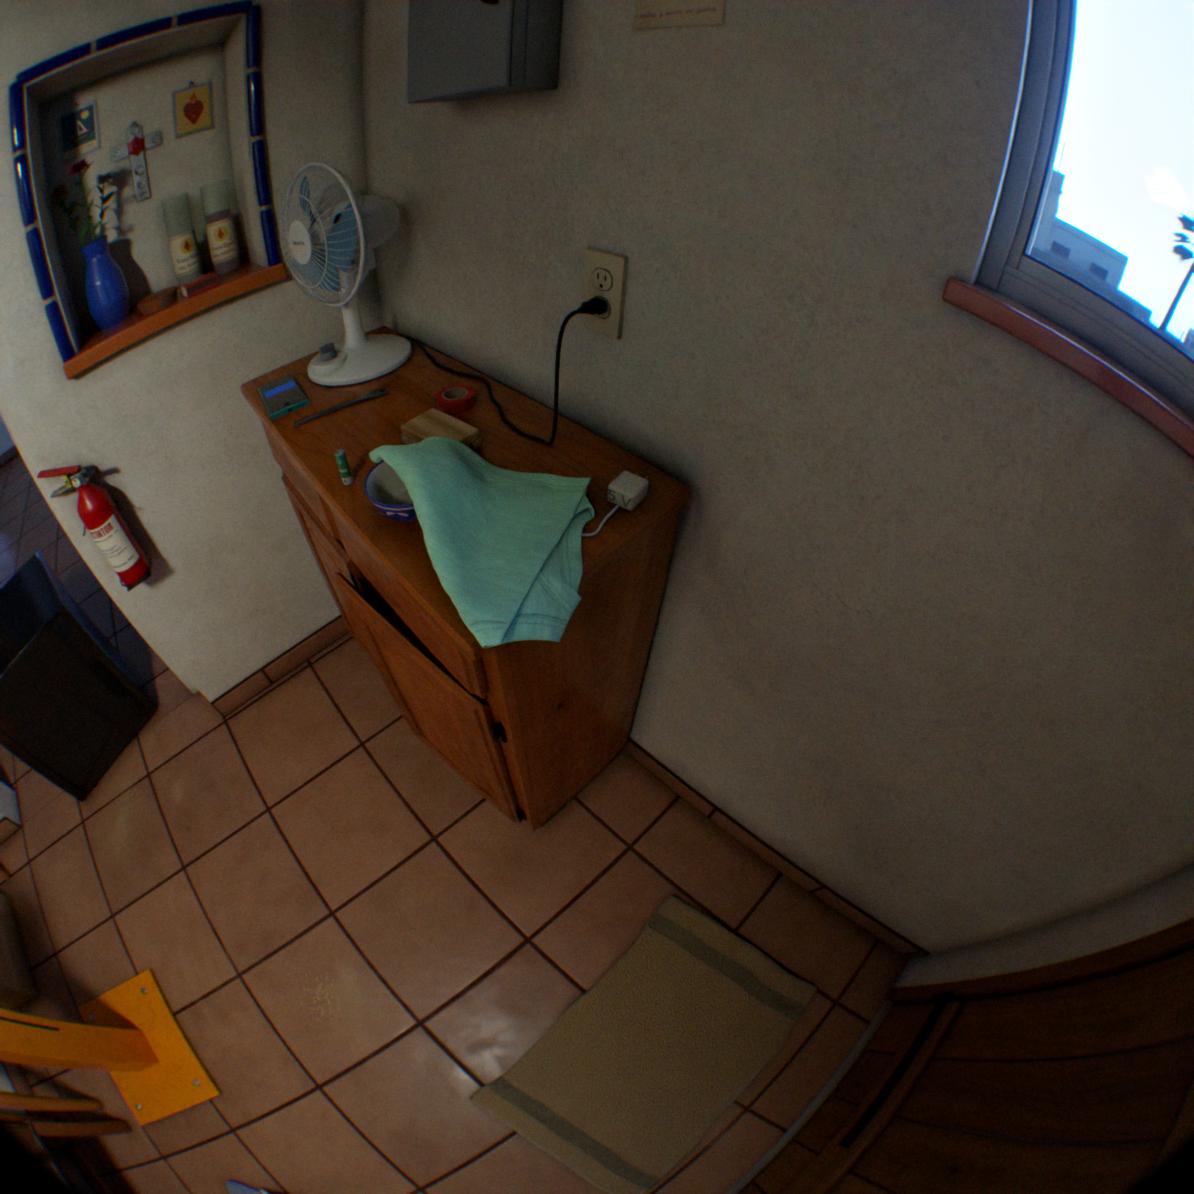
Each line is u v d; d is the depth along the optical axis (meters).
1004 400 0.356
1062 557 0.370
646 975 0.889
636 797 1.222
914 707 0.591
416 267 0.873
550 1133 0.585
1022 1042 0.344
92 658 0.929
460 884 1.024
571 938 0.954
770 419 0.553
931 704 0.567
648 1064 0.728
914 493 0.469
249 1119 0.442
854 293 0.410
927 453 0.439
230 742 1.184
